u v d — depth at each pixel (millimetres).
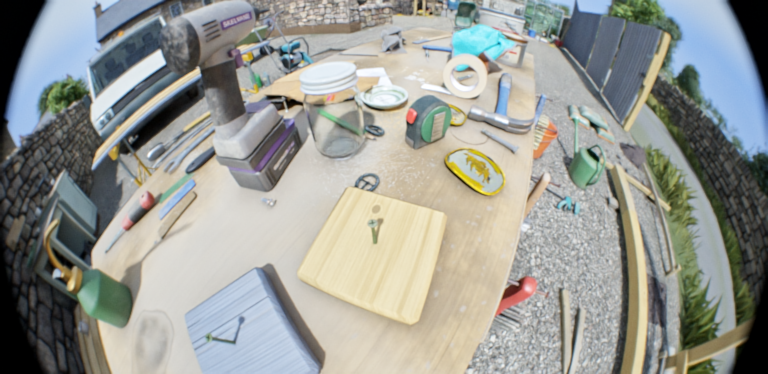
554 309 805
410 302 176
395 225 227
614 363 498
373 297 179
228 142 217
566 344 643
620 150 1676
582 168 1231
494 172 293
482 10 735
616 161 1534
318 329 178
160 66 1706
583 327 673
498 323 339
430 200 276
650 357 386
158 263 202
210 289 193
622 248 941
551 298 846
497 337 769
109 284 117
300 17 4894
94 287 86
